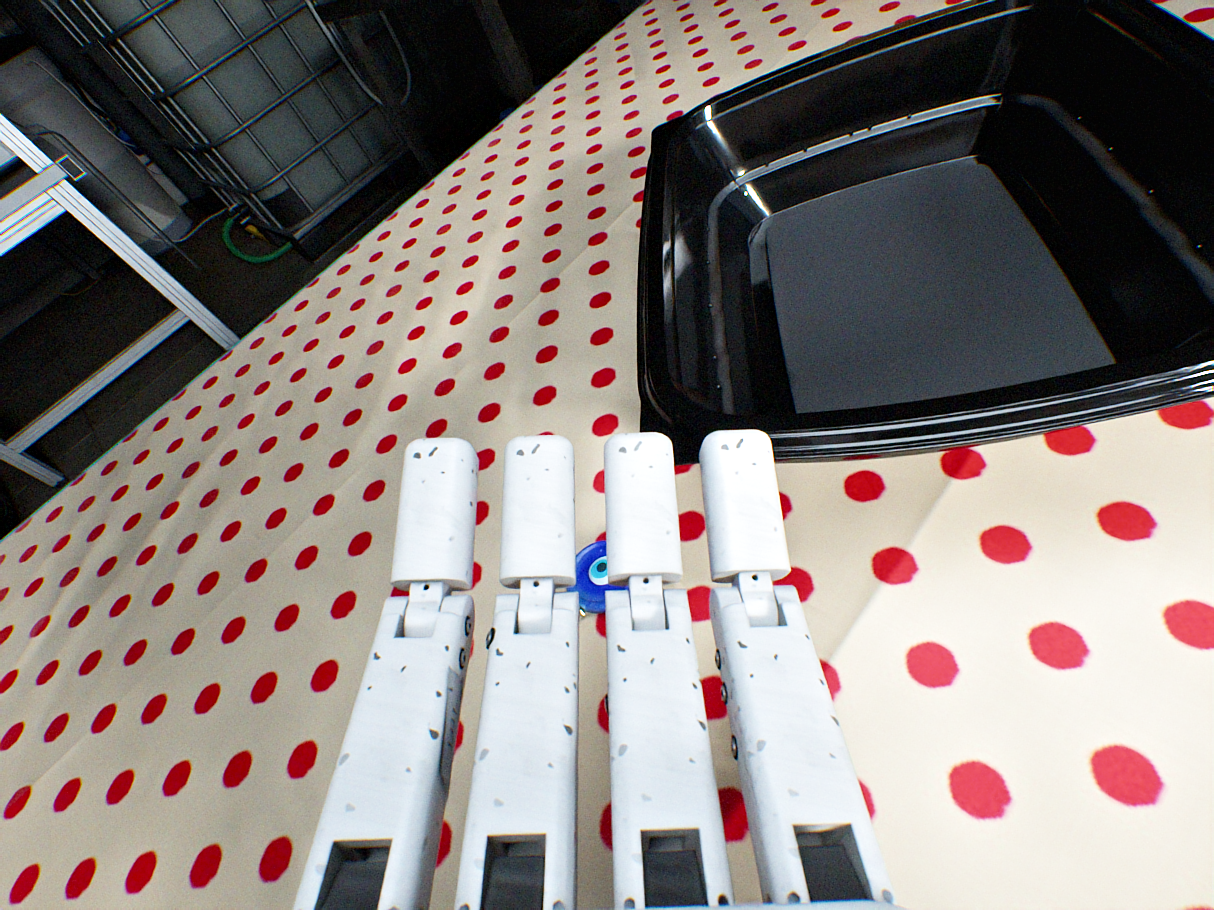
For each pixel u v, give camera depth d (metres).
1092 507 0.158
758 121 0.268
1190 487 0.153
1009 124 0.244
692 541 0.196
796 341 0.227
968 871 0.125
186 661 0.250
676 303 0.199
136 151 3.945
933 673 0.149
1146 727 0.128
